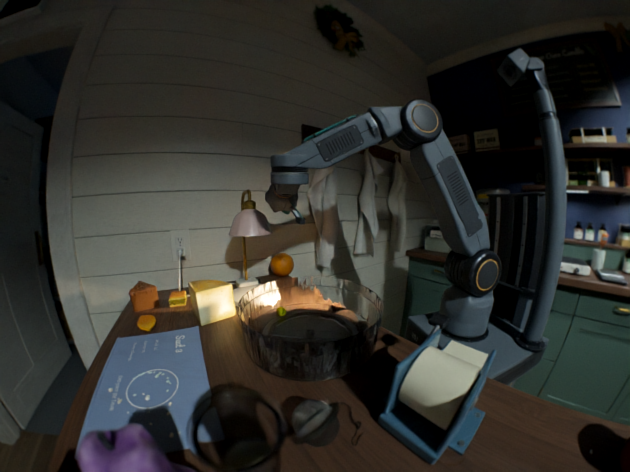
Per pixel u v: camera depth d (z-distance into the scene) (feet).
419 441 0.446
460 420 0.348
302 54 2.670
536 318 0.887
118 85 1.492
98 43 1.169
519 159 3.199
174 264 2.123
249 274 2.625
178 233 2.118
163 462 0.255
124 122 1.633
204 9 1.766
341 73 3.110
